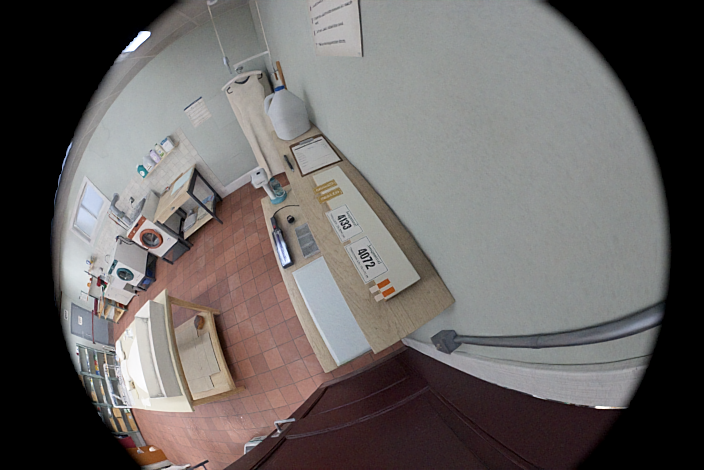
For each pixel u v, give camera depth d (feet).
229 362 4.666
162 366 1.768
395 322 1.174
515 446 0.249
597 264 0.196
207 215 6.652
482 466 0.265
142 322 2.309
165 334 2.429
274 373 4.603
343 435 1.249
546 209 0.355
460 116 0.484
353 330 2.419
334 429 1.454
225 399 3.944
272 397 4.206
